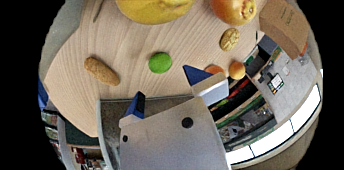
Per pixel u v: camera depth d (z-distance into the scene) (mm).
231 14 76
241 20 79
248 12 62
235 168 1563
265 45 1005
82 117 157
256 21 168
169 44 148
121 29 87
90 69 82
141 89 211
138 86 198
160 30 119
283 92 1019
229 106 2121
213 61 257
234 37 180
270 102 1288
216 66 236
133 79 173
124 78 158
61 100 68
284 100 979
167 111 53
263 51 1094
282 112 982
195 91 62
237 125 1835
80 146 539
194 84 71
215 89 59
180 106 51
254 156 1300
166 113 52
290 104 818
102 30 71
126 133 56
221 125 2056
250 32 208
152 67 136
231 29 163
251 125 1509
